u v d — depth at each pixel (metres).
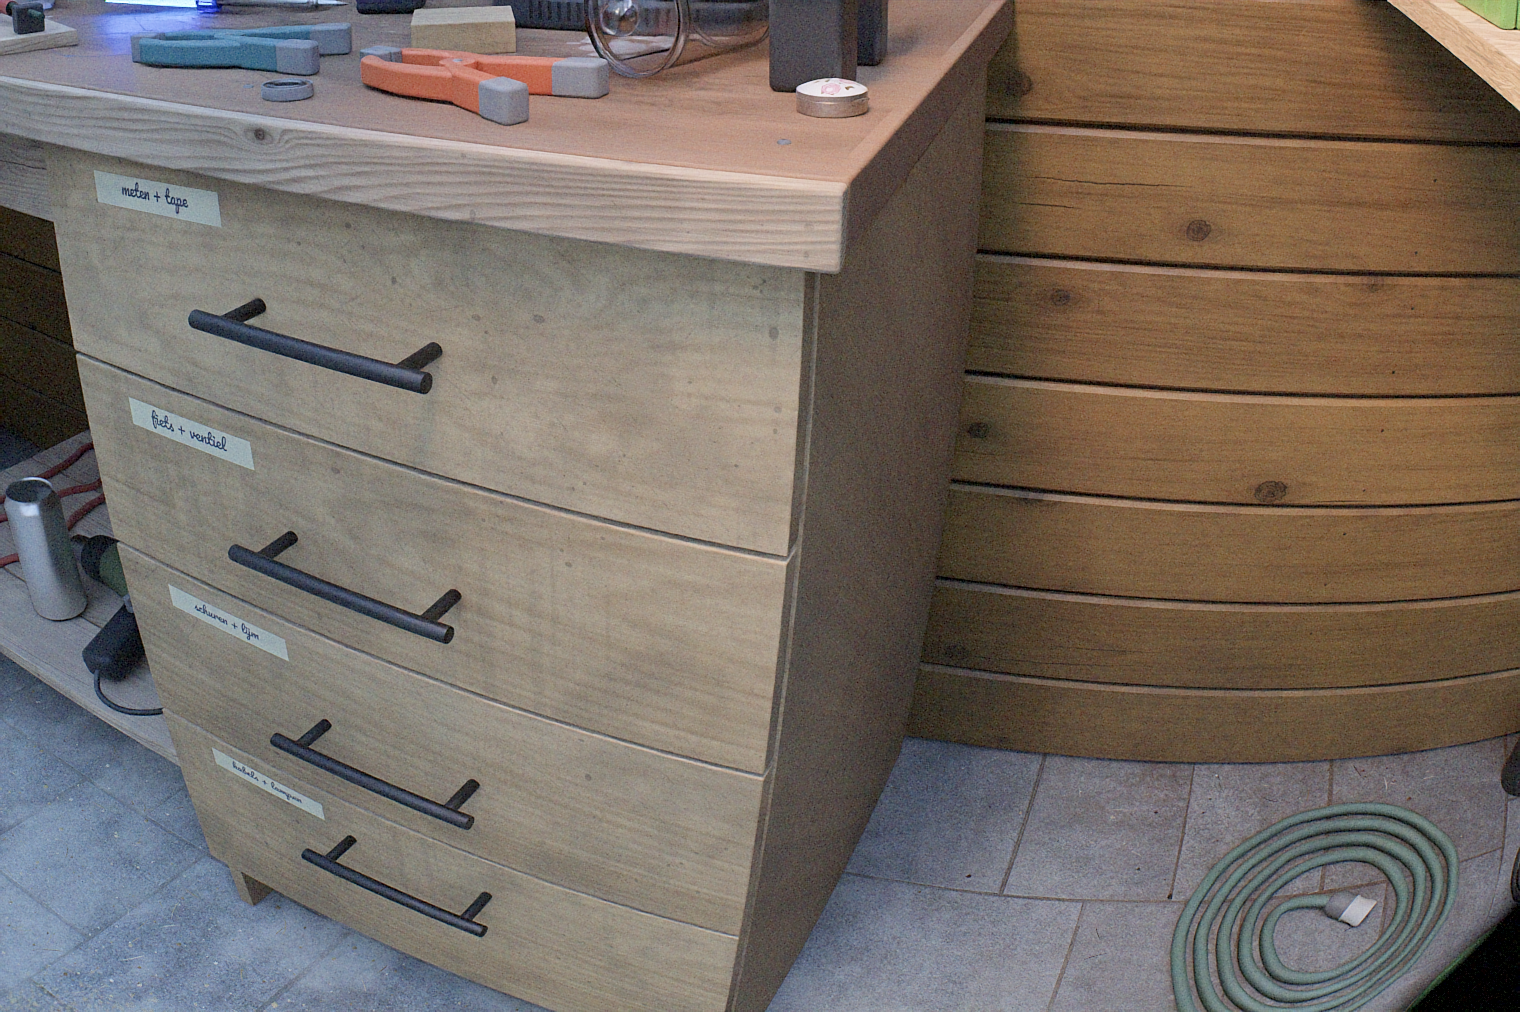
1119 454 1.002
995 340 1.058
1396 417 0.846
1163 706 0.985
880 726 0.931
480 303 0.607
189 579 0.783
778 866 0.642
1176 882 0.784
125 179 0.734
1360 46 0.850
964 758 1.095
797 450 0.534
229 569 0.755
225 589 0.762
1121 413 0.998
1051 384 1.036
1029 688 1.066
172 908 0.885
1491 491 0.781
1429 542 0.821
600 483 0.587
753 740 0.564
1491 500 0.787
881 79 0.677
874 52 0.711
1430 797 0.711
